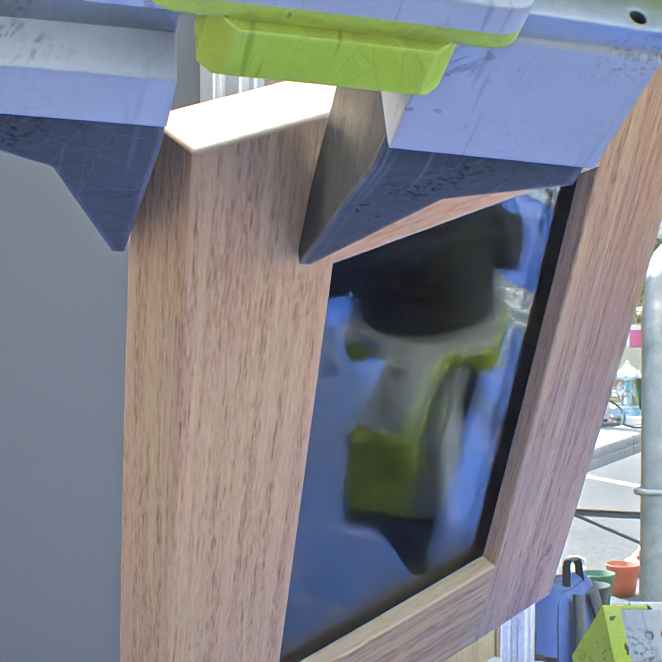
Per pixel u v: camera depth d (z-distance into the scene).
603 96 0.210
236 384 0.286
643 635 0.392
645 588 1.451
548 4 0.197
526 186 0.235
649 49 0.204
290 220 0.270
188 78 1.064
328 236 0.260
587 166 0.226
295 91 0.268
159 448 0.290
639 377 3.604
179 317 0.266
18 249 0.879
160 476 0.294
